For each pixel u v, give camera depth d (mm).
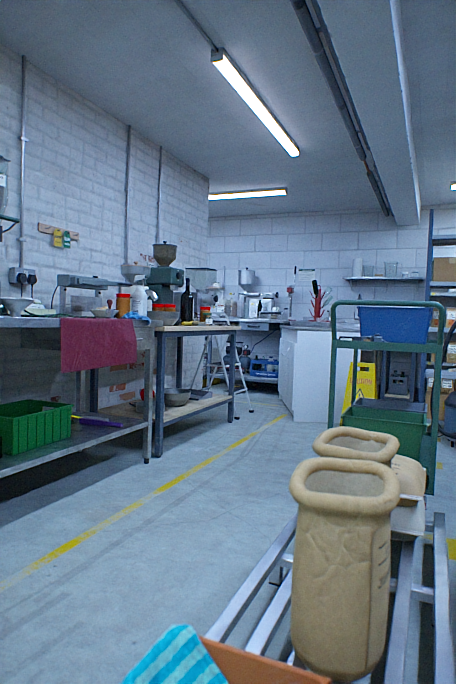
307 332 4222
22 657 1250
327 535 1016
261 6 2125
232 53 2511
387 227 5731
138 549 1846
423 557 1863
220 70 2563
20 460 2047
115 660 1251
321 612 1018
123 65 2672
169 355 4265
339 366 4240
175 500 2350
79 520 2085
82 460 2933
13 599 1499
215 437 3610
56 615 1427
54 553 1792
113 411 3264
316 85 2821
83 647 1295
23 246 2667
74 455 3029
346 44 2015
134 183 3652
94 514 2153
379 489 1214
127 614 1444
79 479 2597
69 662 1238
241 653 838
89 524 2049
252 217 6396
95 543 1882
